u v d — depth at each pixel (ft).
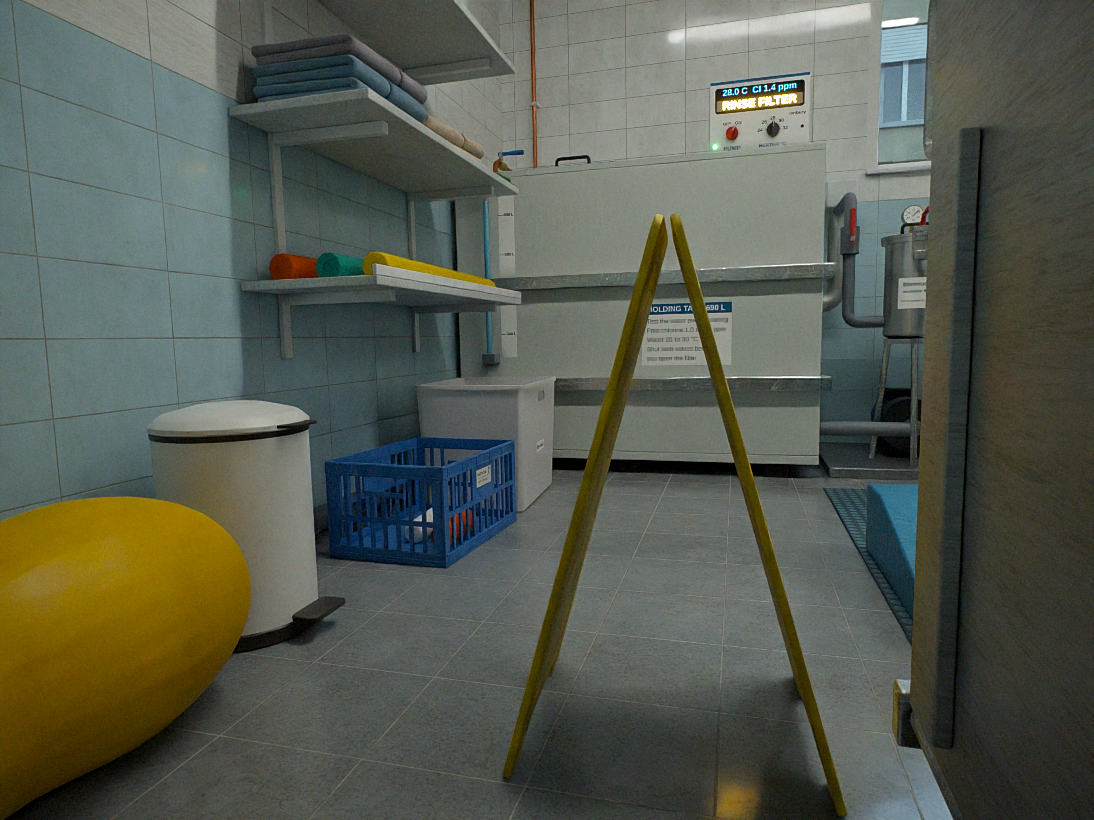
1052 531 0.979
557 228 7.886
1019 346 1.100
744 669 3.254
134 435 3.972
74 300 3.605
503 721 2.854
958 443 1.346
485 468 5.362
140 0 3.983
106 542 2.447
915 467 7.419
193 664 2.583
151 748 2.714
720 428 7.634
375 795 2.404
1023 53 1.096
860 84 8.755
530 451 6.438
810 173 7.100
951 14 1.472
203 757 2.647
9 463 3.290
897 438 7.925
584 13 9.587
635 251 7.674
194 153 4.389
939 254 1.542
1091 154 0.881
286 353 5.243
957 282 1.316
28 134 3.363
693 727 2.781
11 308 3.292
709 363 2.498
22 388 3.347
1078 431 0.907
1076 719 0.905
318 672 3.313
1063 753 0.940
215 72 4.558
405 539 5.422
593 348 7.926
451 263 8.343
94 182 3.710
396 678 3.238
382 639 3.666
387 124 4.877
